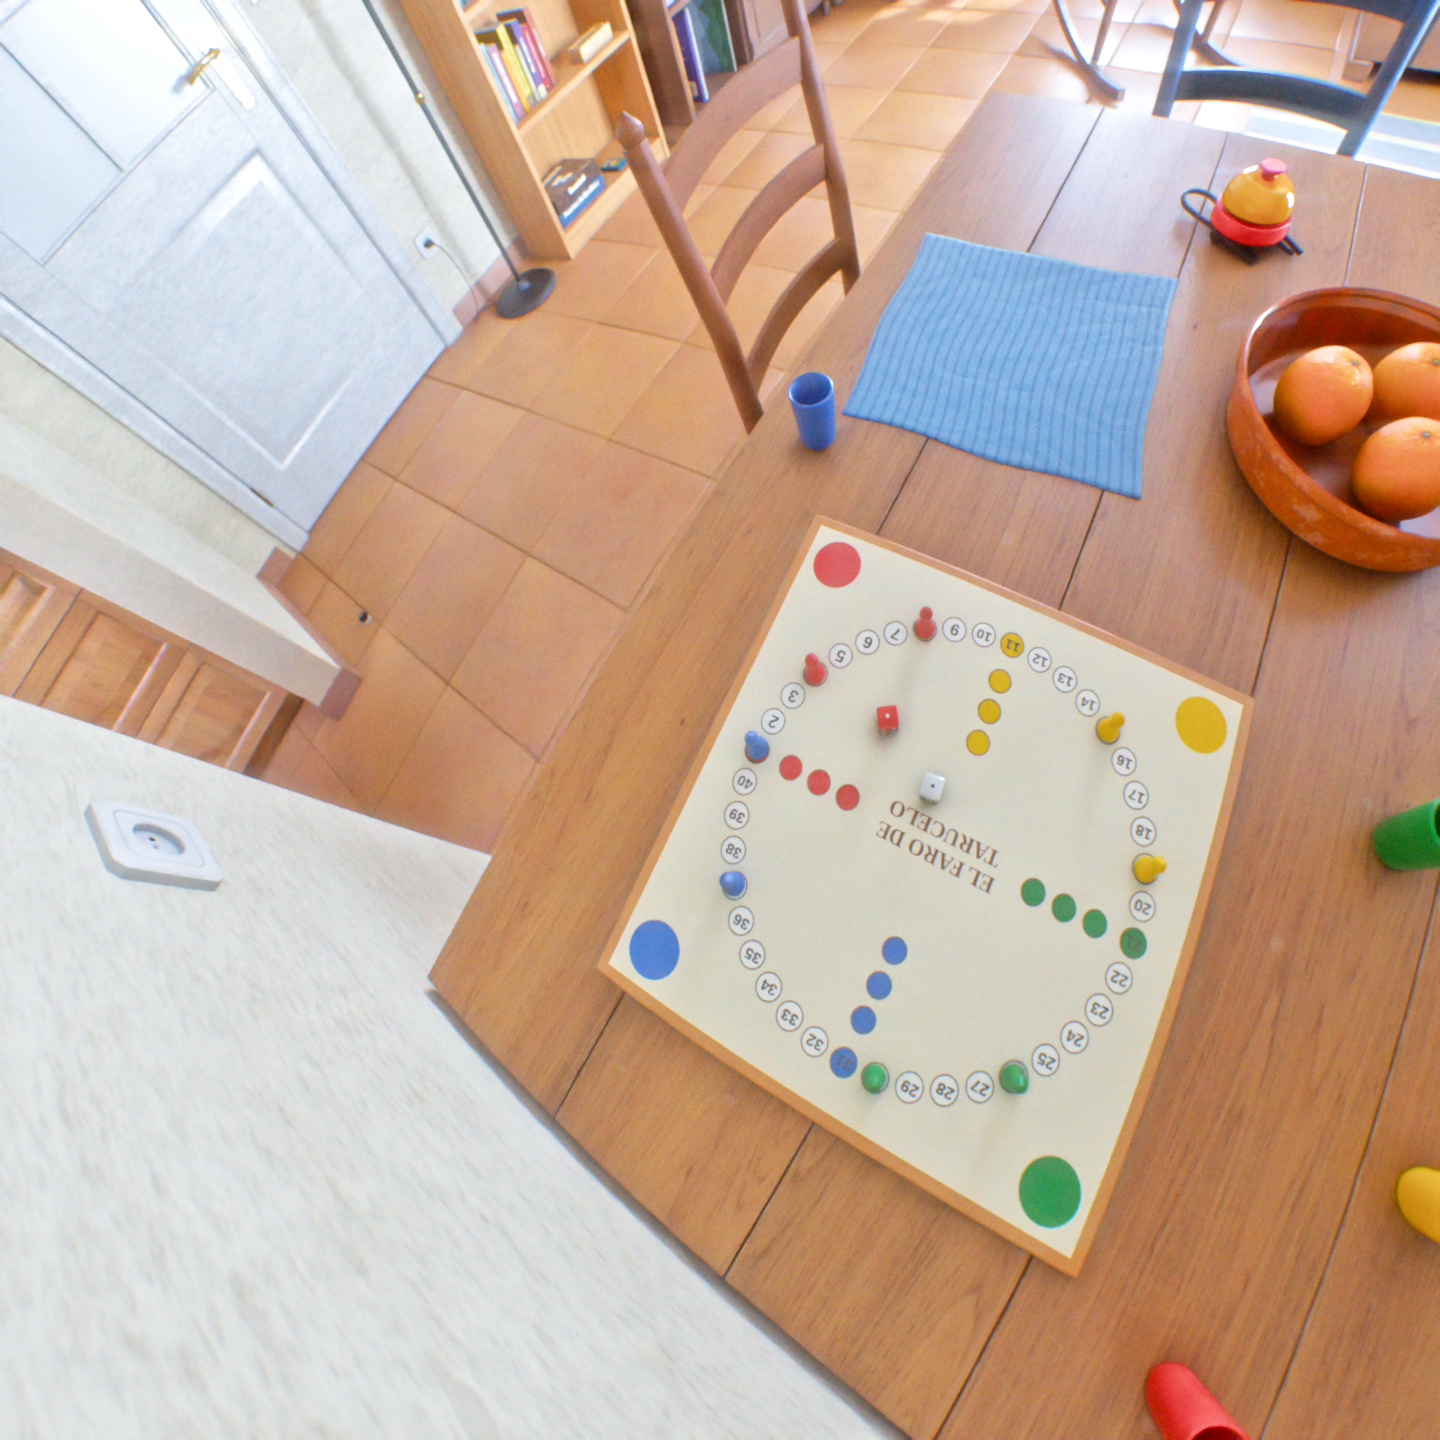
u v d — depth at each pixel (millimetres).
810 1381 330
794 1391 315
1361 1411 256
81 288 1170
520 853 509
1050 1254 319
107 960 268
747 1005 416
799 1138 389
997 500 511
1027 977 378
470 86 1597
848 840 438
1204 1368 284
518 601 1591
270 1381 168
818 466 565
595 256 2093
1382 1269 276
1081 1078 349
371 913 546
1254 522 447
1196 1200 316
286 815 587
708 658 526
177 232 1288
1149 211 589
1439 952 320
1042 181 642
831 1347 338
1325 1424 259
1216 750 391
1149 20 1923
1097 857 391
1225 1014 347
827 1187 373
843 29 2370
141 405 1377
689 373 1728
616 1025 443
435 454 1913
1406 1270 272
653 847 471
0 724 347
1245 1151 317
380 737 1568
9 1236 149
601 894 480
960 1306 329
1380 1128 300
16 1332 133
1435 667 374
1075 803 406
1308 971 340
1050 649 446
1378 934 334
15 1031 203
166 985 286
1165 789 392
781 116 2180
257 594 1605
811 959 417
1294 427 431
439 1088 388
